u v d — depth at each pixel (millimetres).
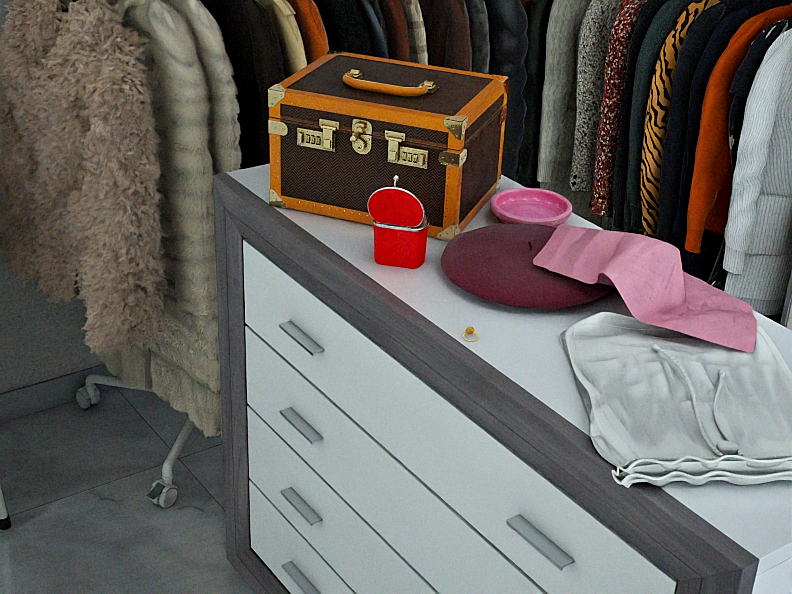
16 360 2999
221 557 2623
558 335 1559
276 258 1870
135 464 2906
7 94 2506
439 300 1631
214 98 2438
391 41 2666
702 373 1445
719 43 2653
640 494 1272
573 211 3314
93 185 2398
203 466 2910
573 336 1535
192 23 2406
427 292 1649
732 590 1190
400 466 1713
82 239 2558
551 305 1594
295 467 2013
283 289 1888
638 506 1280
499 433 1476
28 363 3022
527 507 1473
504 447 1483
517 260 1662
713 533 1217
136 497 2795
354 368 1757
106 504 2768
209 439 3009
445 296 1641
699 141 2713
